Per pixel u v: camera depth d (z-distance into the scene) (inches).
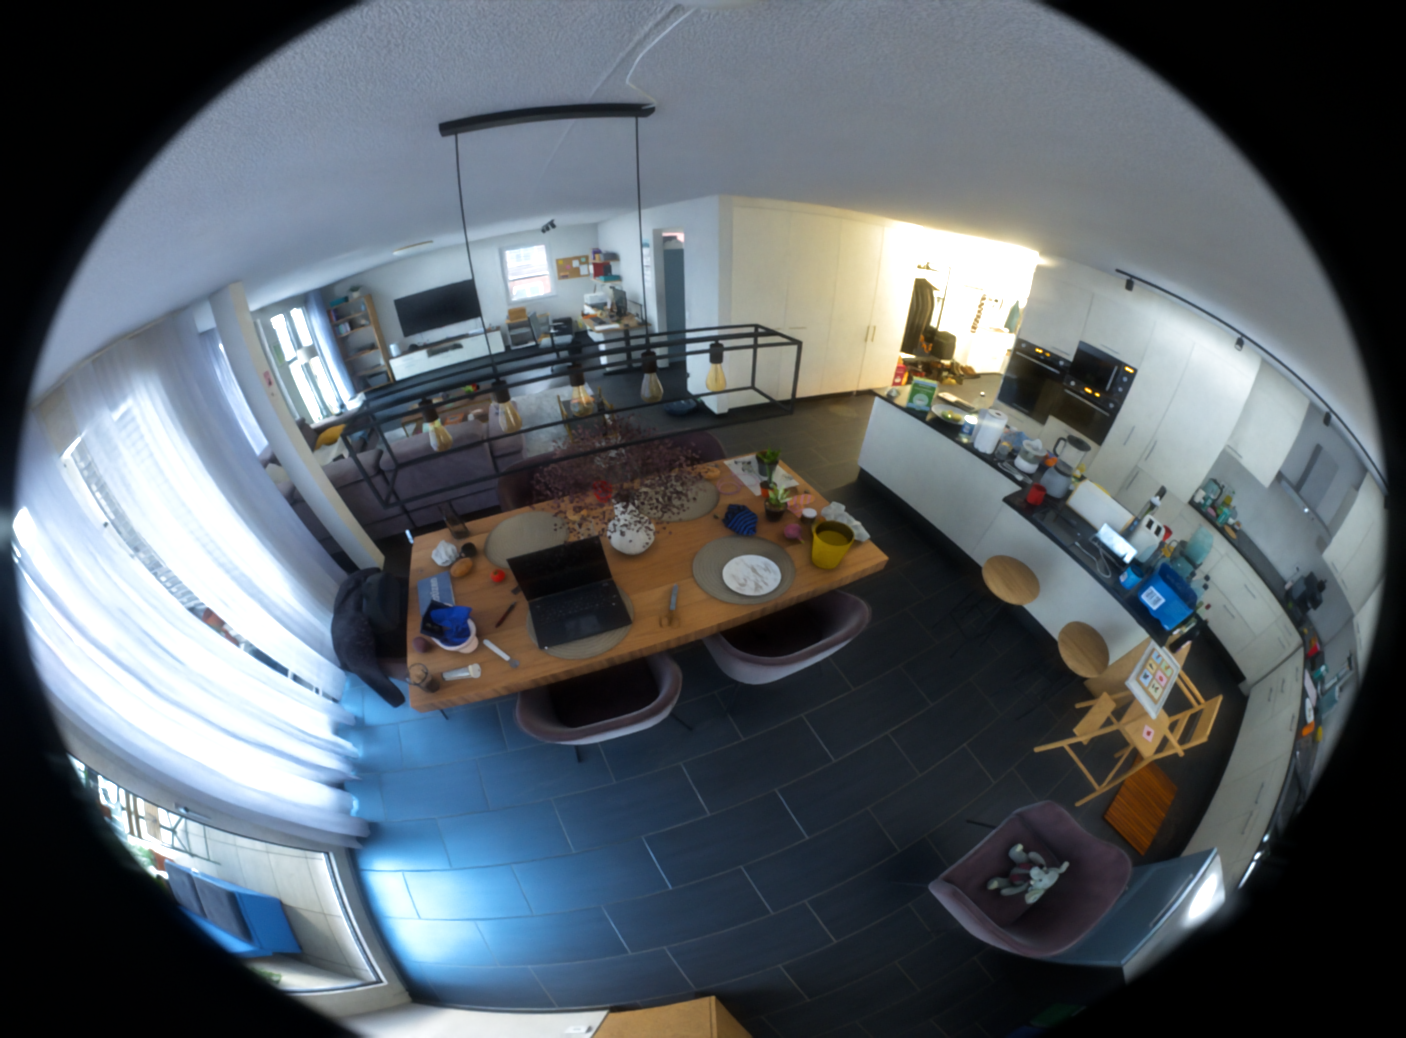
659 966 29.47
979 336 208.17
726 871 45.66
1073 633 51.80
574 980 24.92
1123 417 83.98
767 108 20.90
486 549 63.78
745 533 65.89
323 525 86.86
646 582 58.97
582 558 54.76
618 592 56.64
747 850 48.77
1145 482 82.37
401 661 49.88
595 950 31.41
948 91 10.10
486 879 40.30
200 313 35.86
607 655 49.42
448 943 26.10
